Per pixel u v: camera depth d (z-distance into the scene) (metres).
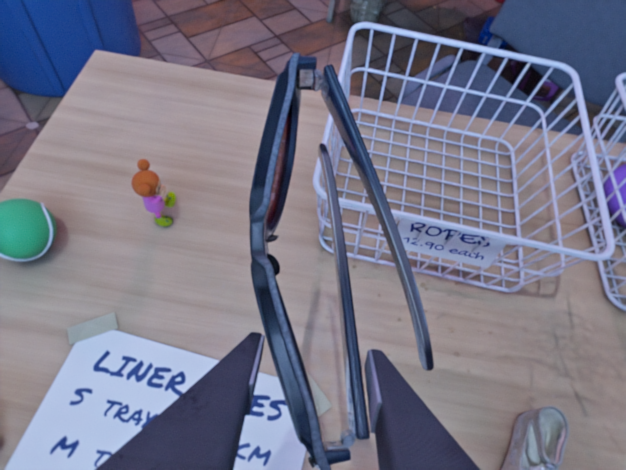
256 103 0.611
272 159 0.149
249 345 0.136
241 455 0.377
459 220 0.536
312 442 0.122
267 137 0.153
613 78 1.047
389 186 0.554
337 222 0.154
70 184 0.510
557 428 0.390
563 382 0.440
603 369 0.451
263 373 0.417
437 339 0.451
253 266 0.142
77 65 1.539
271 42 1.929
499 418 0.415
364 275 0.483
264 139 0.153
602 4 1.002
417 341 0.166
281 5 2.087
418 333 0.162
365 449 0.390
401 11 2.157
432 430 0.110
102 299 0.440
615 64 1.033
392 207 0.537
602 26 1.021
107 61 0.627
